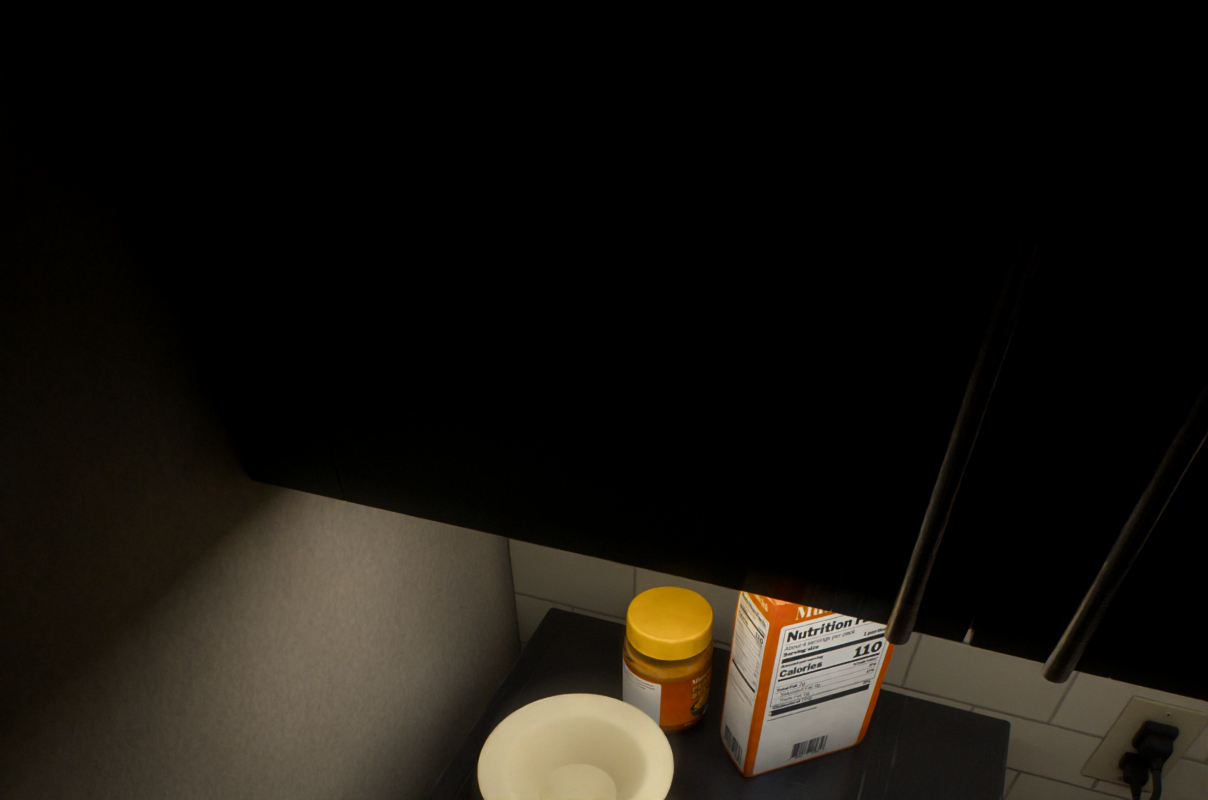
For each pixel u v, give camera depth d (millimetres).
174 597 491
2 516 382
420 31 317
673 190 328
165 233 410
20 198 352
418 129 343
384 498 492
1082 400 327
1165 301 294
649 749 686
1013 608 404
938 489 330
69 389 395
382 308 409
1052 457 346
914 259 317
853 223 315
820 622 603
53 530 407
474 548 841
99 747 470
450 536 788
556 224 352
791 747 712
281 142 366
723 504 417
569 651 822
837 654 638
